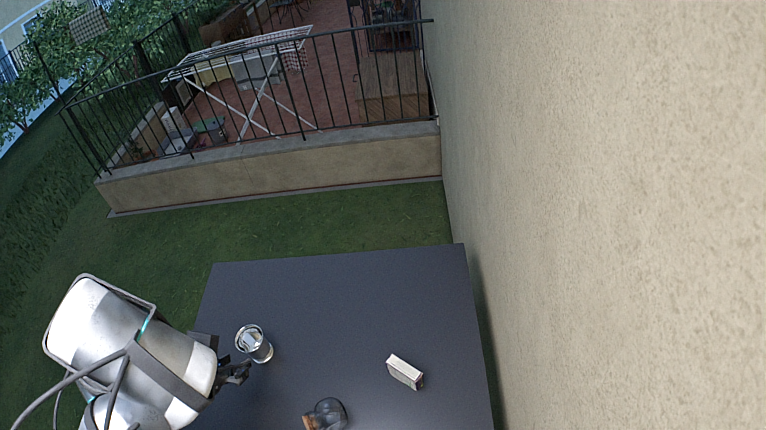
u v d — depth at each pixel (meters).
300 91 3.740
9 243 2.768
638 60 0.233
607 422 0.316
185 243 2.392
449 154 1.875
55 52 5.193
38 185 3.482
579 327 0.404
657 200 0.238
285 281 1.077
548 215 0.500
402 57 2.768
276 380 0.864
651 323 0.250
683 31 0.172
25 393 1.581
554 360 0.495
